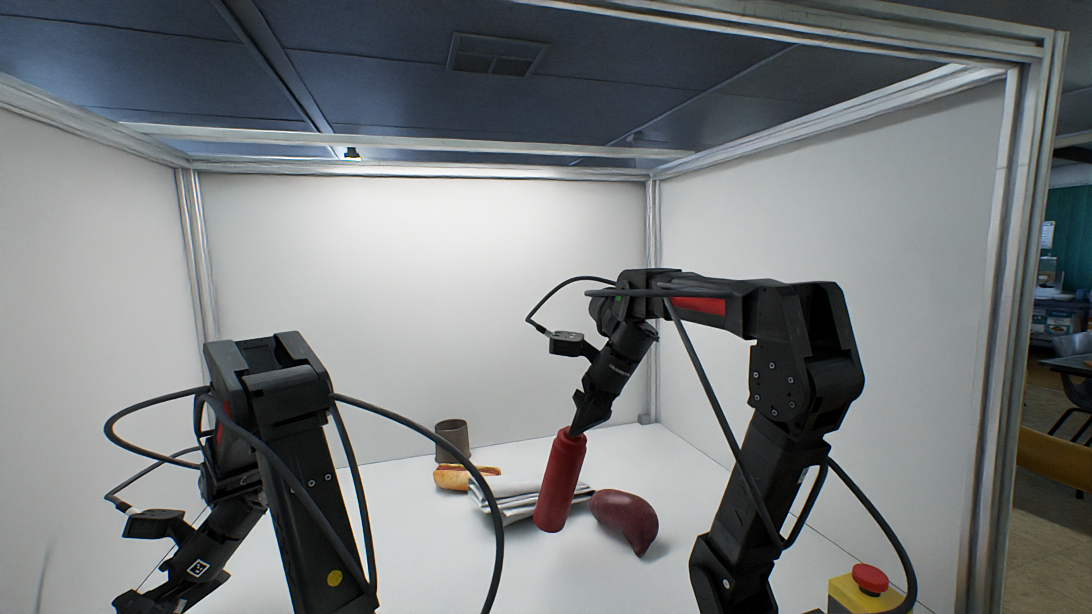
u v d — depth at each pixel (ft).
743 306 1.401
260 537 2.793
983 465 1.821
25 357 1.824
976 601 1.865
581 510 3.001
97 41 6.211
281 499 1.309
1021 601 5.960
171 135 2.583
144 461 2.510
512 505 2.767
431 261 3.706
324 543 1.327
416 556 2.579
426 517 2.960
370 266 3.566
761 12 1.206
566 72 7.582
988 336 1.758
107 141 2.338
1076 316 17.516
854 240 2.360
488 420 4.017
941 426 2.024
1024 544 7.047
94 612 2.105
